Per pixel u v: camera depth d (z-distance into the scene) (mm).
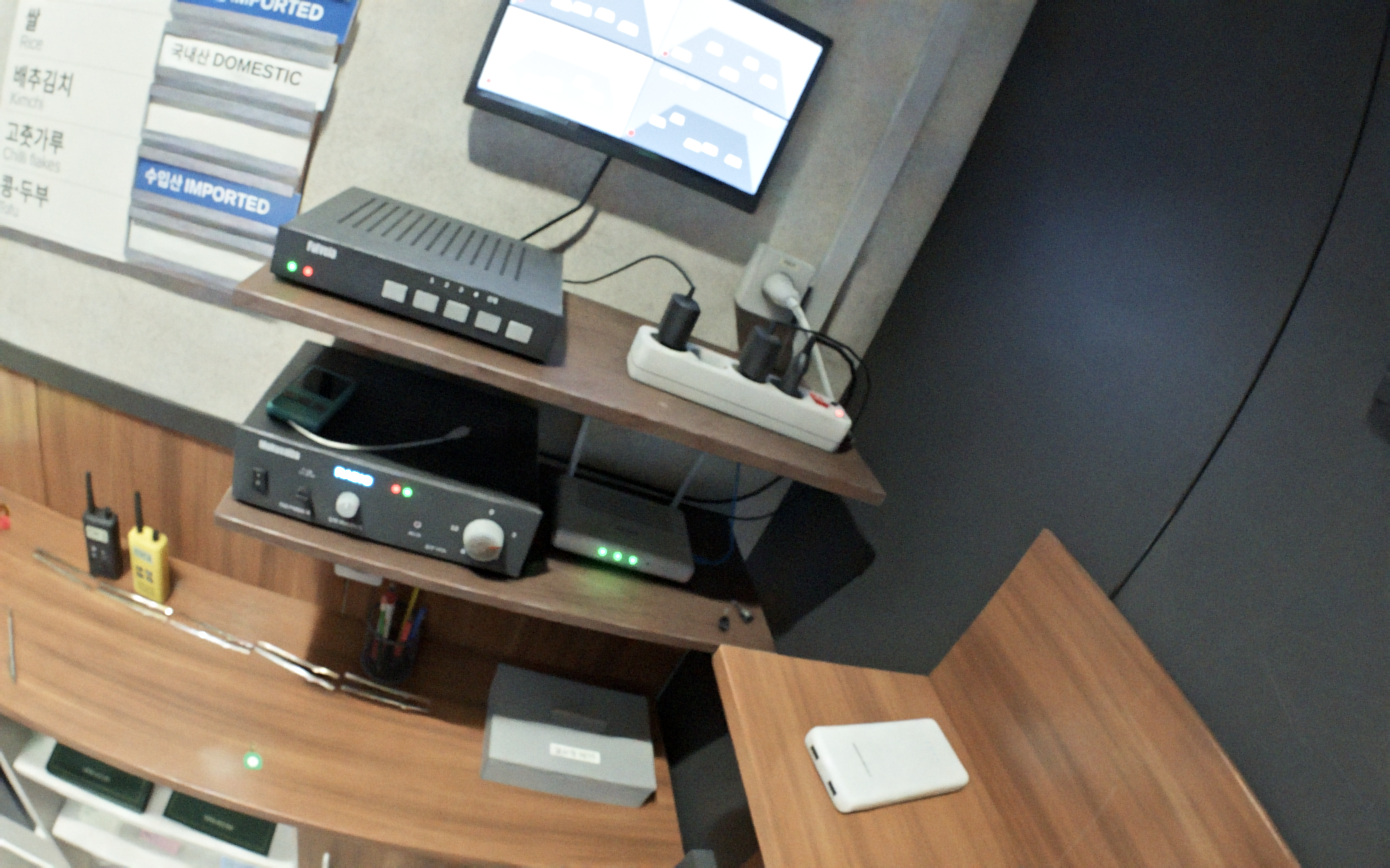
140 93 552
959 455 640
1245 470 339
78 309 669
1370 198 249
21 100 506
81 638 673
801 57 630
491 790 820
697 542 868
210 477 822
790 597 862
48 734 552
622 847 819
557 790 850
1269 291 337
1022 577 505
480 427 716
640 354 606
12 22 458
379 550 616
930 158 739
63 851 782
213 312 712
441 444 656
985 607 535
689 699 1039
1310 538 278
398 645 858
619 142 657
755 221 758
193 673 741
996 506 573
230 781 647
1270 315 335
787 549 906
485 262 581
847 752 427
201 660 764
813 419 645
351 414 632
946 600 599
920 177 750
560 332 644
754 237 768
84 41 499
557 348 606
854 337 849
